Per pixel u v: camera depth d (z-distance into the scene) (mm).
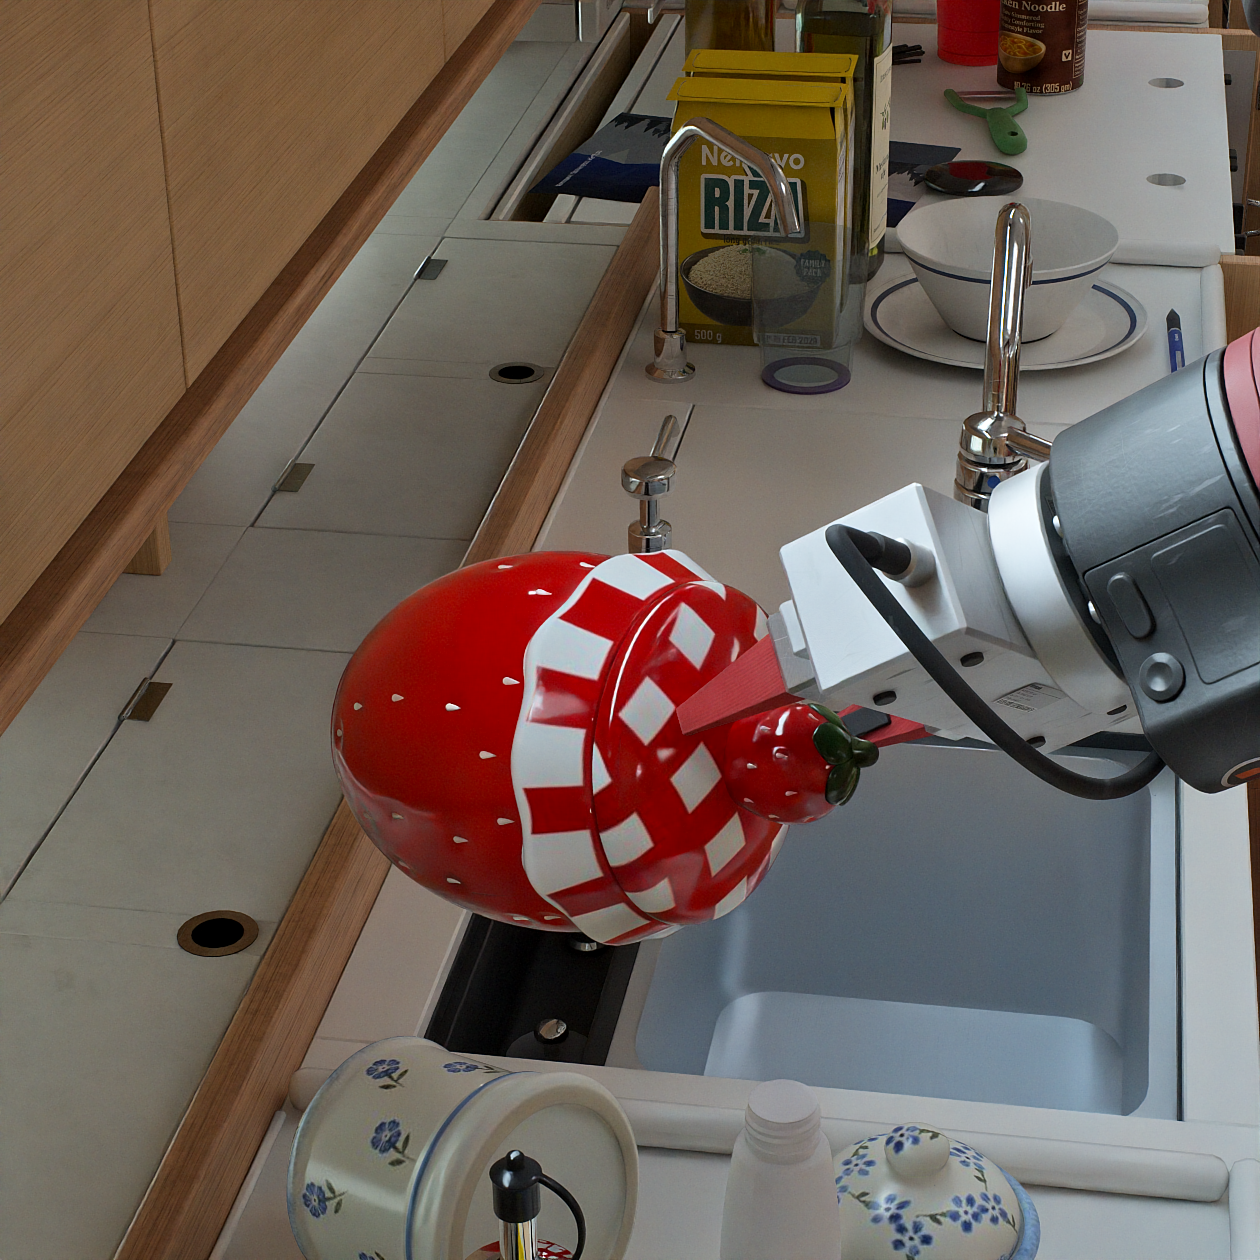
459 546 1593
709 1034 1483
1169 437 697
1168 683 694
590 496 1662
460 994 1246
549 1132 980
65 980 1216
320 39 1446
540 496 1611
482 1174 957
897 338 1851
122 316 1177
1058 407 1773
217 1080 1094
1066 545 707
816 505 1649
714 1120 1105
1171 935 1281
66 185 1103
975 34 2426
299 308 1402
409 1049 1024
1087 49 2485
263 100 1355
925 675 713
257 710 1426
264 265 1374
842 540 659
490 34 1820
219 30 1280
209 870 1293
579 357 1752
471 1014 1260
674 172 1757
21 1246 1060
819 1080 1455
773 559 1586
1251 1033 1180
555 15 2048
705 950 1441
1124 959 1459
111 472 1176
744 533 1616
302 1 1409
